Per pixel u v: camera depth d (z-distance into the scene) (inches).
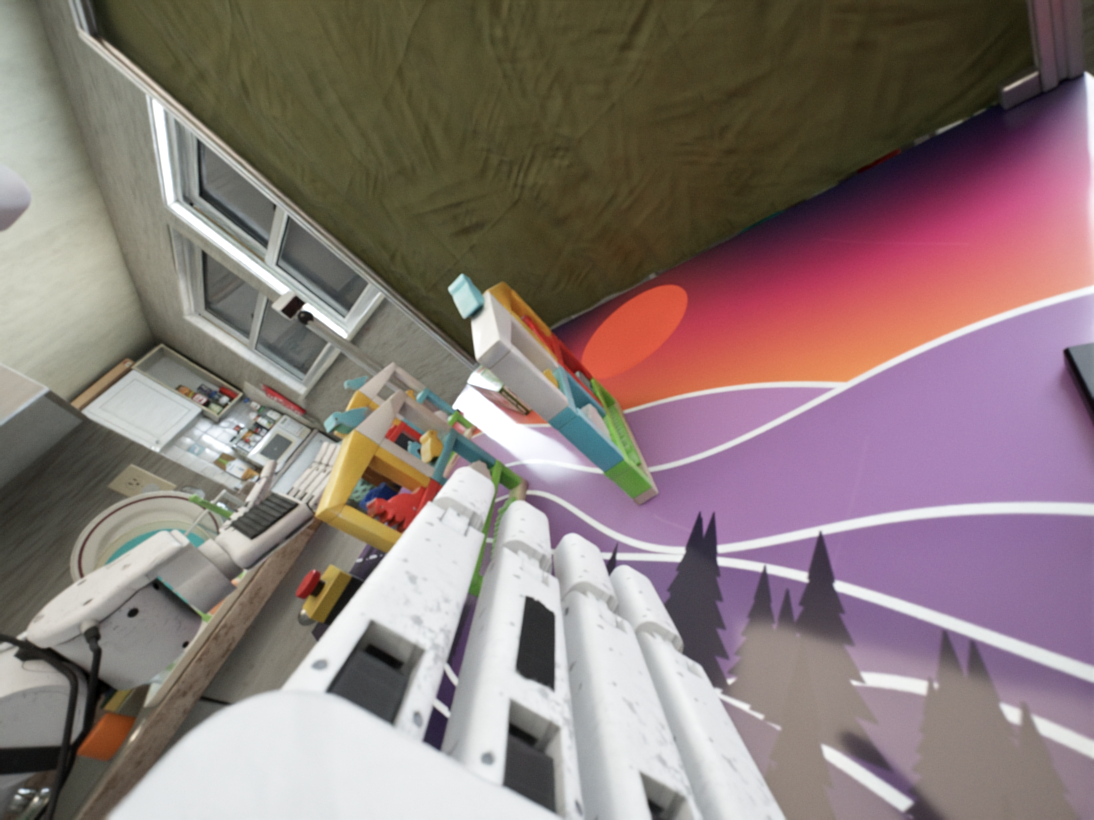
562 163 19.37
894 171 13.47
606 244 21.77
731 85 14.43
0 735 10.96
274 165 26.44
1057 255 8.21
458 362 75.56
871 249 12.01
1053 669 5.12
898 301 10.24
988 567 6.14
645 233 20.25
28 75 50.12
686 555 10.00
